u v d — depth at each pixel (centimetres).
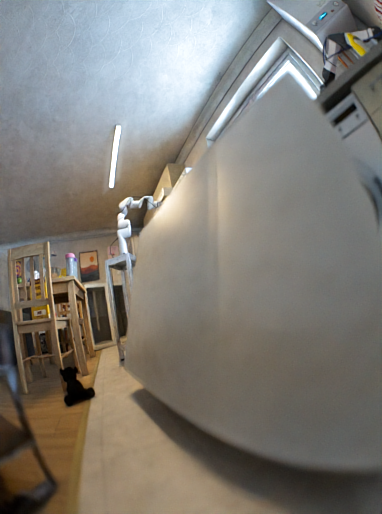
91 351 186.9
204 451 36.1
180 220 68.3
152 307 72.3
